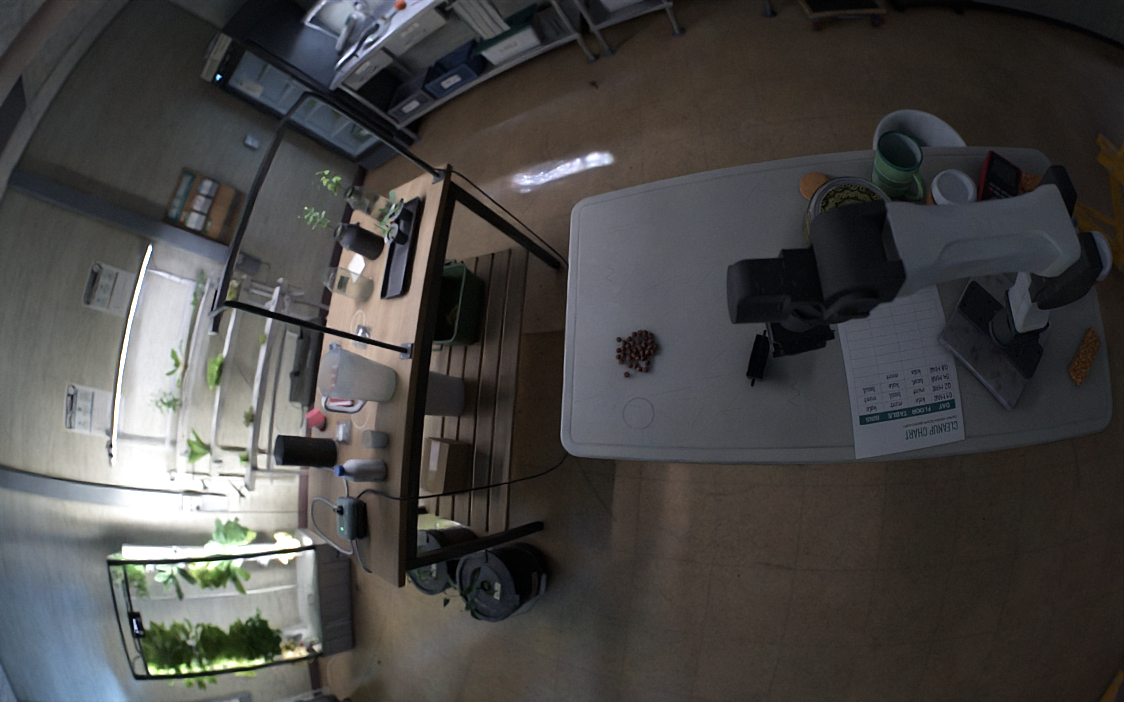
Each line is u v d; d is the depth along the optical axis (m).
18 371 0.756
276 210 2.514
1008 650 0.458
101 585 1.019
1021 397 0.350
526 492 1.657
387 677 1.881
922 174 0.501
